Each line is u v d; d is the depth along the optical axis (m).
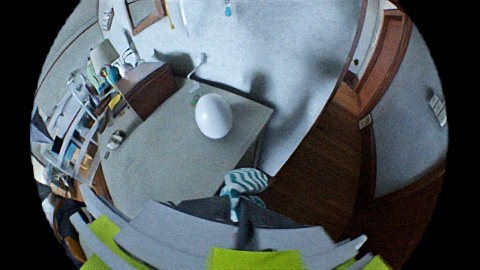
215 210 0.064
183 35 0.286
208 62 0.340
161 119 0.310
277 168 0.638
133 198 0.188
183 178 0.219
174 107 0.332
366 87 1.399
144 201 0.188
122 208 0.169
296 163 1.090
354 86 1.817
